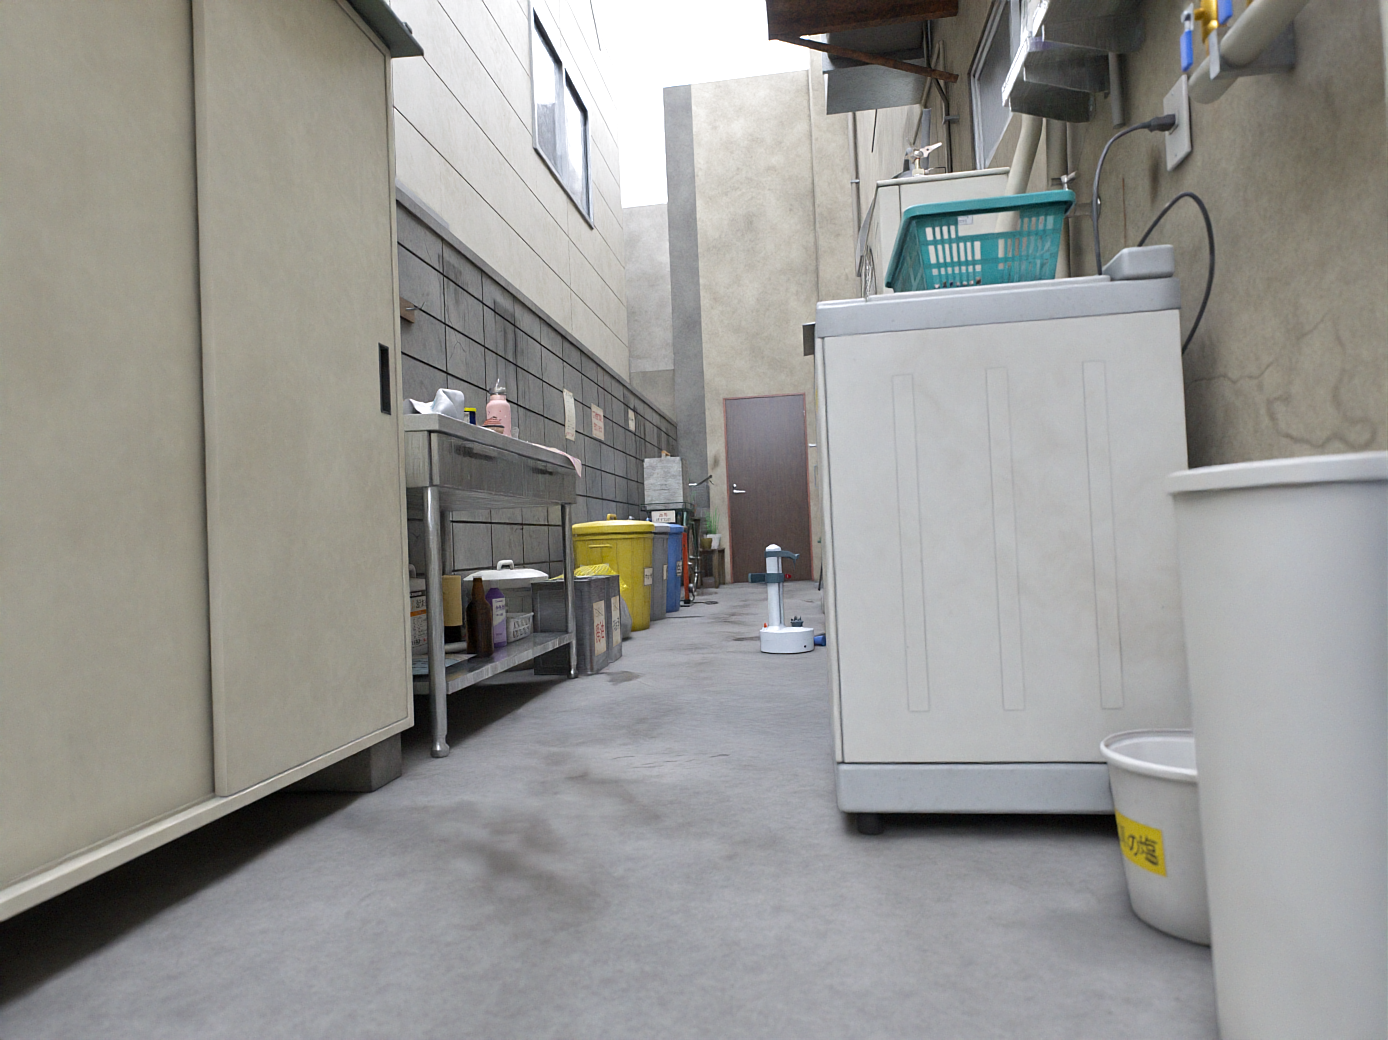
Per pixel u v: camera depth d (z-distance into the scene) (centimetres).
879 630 126.1
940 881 110.2
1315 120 95.1
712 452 896.5
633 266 1131.2
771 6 289.3
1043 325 123.3
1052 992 82.8
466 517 339.9
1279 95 101.9
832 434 127.7
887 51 348.0
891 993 83.9
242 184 131.2
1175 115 126.9
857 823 130.1
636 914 104.3
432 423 187.5
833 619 127.2
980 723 123.6
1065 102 166.9
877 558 126.3
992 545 123.8
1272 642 62.7
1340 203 91.4
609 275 855.2
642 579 447.2
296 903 112.1
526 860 124.0
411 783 168.4
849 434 127.3
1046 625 122.5
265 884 119.2
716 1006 82.9
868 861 118.0
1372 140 85.9
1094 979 84.8
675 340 904.8
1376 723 58.1
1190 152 125.4
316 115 152.6
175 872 125.3
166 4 120.4
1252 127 108.2
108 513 106.3
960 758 124.0
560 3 718.0
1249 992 66.3
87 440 103.7
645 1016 81.7
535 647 252.5
